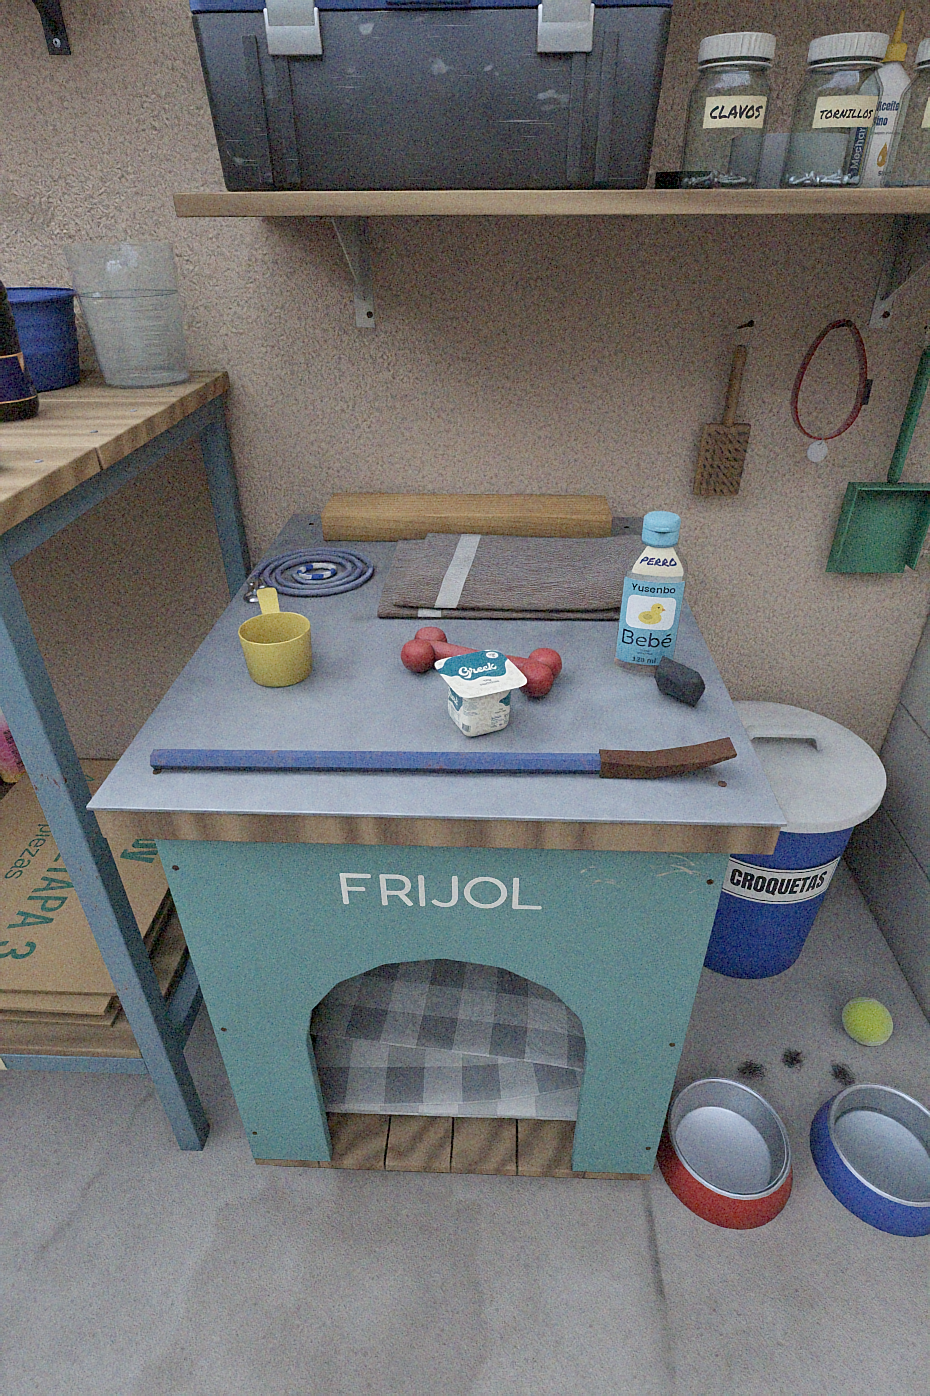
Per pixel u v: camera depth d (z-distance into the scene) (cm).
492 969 112.6
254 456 106.6
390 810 55.9
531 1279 86.7
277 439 105.2
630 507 108.4
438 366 99.3
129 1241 90.1
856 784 102.9
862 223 89.0
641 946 68.7
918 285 92.2
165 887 103.1
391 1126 95.3
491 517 98.7
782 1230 90.8
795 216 88.9
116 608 120.4
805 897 109.1
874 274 91.8
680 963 69.7
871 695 123.6
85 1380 79.4
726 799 56.8
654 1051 77.2
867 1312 84.0
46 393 87.4
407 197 66.8
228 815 56.7
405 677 71.8
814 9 79.1
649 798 56.9
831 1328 82.8
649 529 64.7
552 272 93.0
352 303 95.7
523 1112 95.6
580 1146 87.6
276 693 69.5
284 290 95.2
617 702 68.0
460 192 66.5
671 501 107.7
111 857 73.8
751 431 102.1
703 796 57.1
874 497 103.7
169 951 99.0
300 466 107.1
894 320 94.3
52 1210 92.9
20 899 101.4
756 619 117.1
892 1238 90.0
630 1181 95.4
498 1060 100.9
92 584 118.3
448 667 62.9
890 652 119.2
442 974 111.9
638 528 105.0
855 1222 91.4
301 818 56.6
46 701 62.7
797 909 110.8
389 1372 79.8
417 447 105.0
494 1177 95.8
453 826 56.4
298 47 63.2
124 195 90.4
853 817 98.7
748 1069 106.9
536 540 95.1
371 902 67.0
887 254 90.3
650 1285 86.2
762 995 117.8
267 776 59.3
